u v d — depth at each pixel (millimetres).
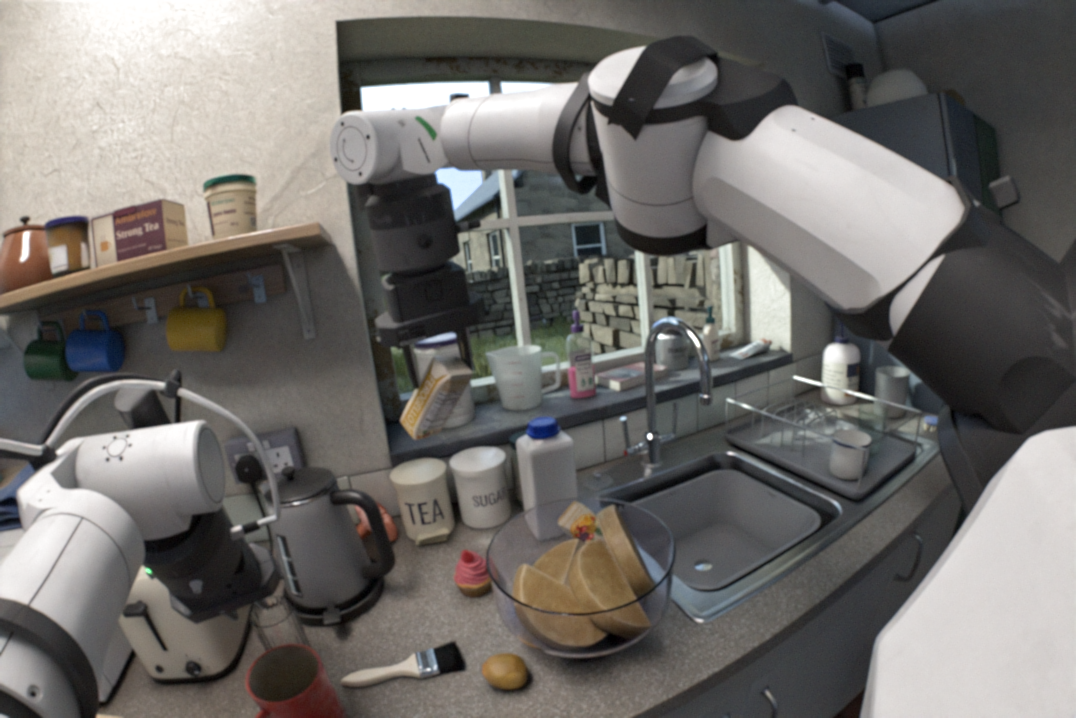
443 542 803
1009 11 733
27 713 66
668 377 1166
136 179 639
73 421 649
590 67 1104
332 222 786
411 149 374
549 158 310
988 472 124
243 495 793
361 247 996
